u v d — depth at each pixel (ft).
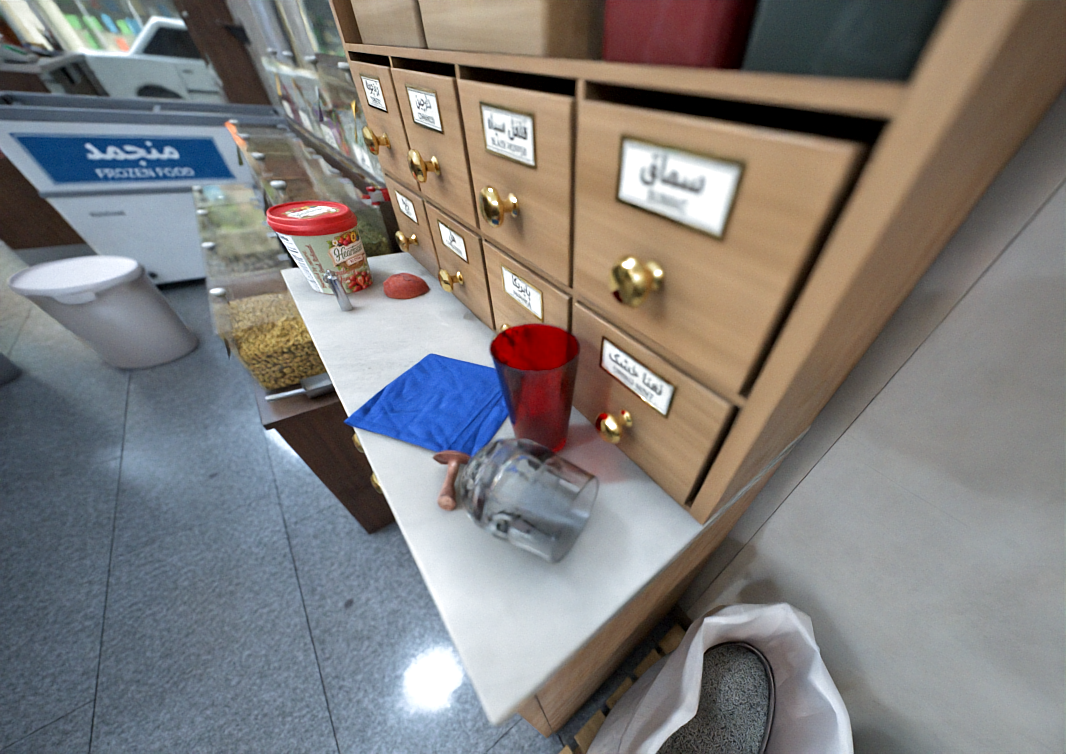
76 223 5.778
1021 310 0.902
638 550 0.984
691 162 0.603
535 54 0.868
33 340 5.540
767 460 1.177
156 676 2.810
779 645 1.692
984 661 1.339
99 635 2.964
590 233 0.876
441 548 0.935
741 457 0.819
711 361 0.753
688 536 1.031
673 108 0.892
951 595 1.330
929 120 0.391
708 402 0.809
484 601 0.852
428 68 1.428
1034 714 1.281
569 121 0.778
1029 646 1.203
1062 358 0.883
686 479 0.999
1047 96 0.651
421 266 2.218
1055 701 1.212
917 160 0.411
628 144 0.683
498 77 1.108
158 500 3.859
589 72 0.699
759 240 0.572
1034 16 0.359
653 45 0.743
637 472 1.185
